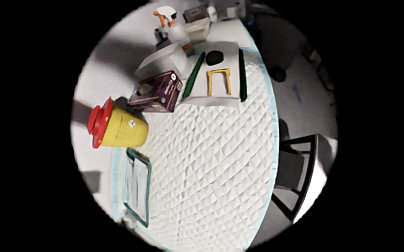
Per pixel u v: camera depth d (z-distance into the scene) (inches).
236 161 6.13
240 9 44.67
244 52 10.01
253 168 5.55
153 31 10.06
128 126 6.87
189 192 6.19
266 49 28.56
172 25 7.91
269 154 5.49
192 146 7.58
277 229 14.95
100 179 5.45
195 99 7.87
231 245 3.01
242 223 3.95
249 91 7.72
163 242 4.05
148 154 8.77
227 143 6.81
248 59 9.27
